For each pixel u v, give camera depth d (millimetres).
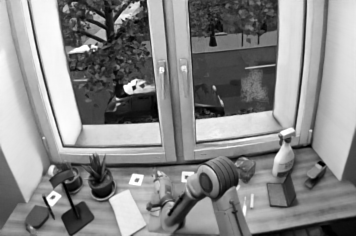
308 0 847
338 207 639
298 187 758
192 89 905
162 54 864
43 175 928
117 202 766
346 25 750
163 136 936
